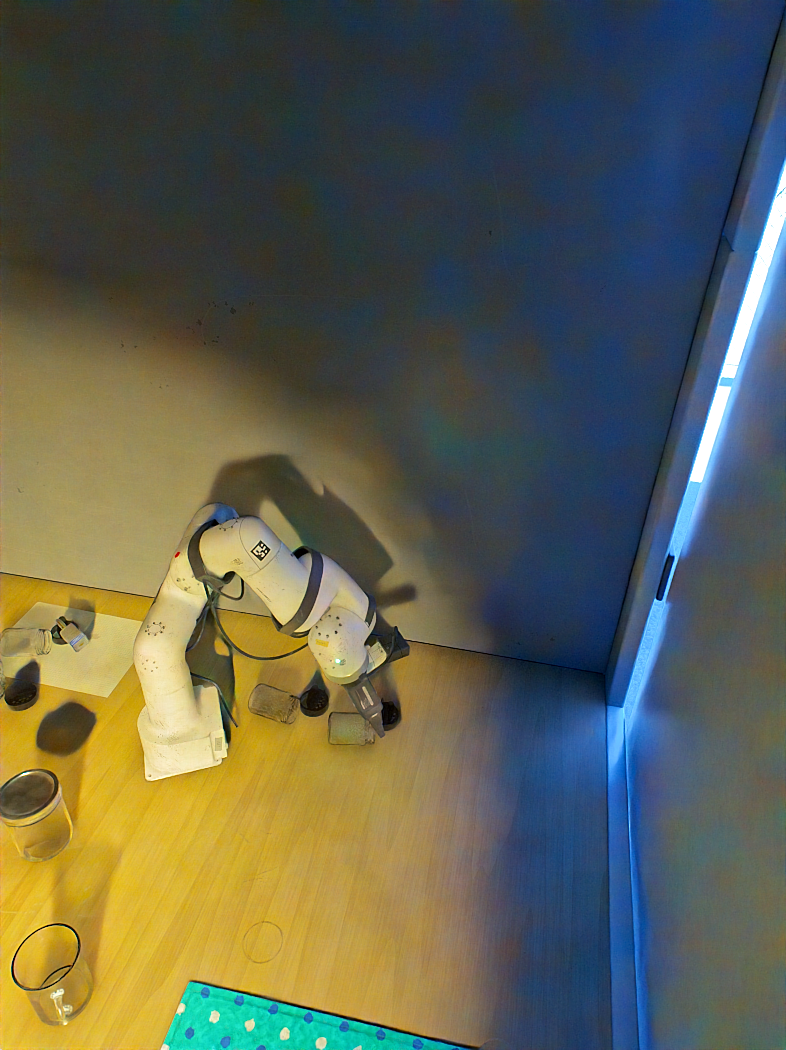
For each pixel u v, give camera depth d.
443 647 1.583
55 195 1.210
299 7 0.992
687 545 1.173
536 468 1.296
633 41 0.936
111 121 1.126
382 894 1.152
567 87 0.976
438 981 1.055
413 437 1.314
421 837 1.229
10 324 1.366
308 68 1.029
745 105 0.948
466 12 0.956
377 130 1.052
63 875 1.171
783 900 0.637
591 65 0.958
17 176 1.206
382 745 1.375
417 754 1.361
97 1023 1.010
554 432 1.250
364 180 1.092
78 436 1.479
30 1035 0.999
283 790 1.296
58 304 1.321
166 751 1.286
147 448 1.458
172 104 1.093
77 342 1.356
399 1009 1.026
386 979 1.056
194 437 1.418
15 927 1.108
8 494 1.611
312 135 1.074
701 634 1.012
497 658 1.560
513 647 1.543
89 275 1.276
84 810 1.261
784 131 0.887
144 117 1.112
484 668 1.536
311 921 1.118
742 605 0.853
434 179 1.071
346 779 1.316
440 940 1.099
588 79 0.967
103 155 1.157
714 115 0.960
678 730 1.064
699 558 1.084
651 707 1.269
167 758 1.296
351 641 1.155
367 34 0.992
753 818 0.729
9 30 1.088
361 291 1.186
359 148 1.070
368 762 1.345
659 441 1.219
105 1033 1.001
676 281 1.078
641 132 0.986
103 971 1.061
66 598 1.690
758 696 0.760
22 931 1.104
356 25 0.989
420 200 1.091
